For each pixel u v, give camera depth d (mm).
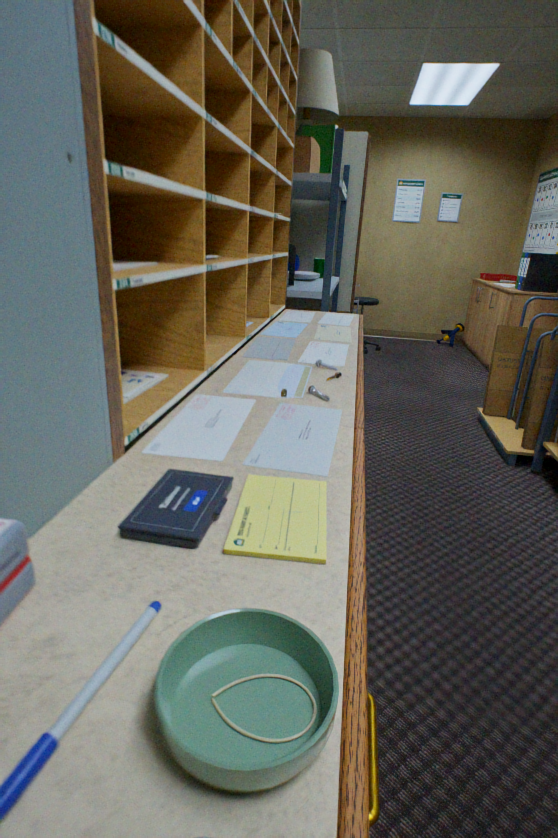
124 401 696
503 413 3135
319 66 2001
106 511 466
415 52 3429
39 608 344
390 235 5614
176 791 236
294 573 394
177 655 290
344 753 259
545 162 4857
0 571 317
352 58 3608
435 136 5190
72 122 419
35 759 238
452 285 5696
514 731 1195
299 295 1840
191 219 790
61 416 450
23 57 354
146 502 459
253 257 1187
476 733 1185
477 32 3058
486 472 2561
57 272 421
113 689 287
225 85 966
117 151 772
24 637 320
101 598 357
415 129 5198
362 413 769
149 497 468
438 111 4917
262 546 417
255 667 302
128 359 900
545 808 1033
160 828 222
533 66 3574
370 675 1327
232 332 1187
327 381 930
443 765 1108
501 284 4755
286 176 1638
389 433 3014
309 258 2640
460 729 1192
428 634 1477
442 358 5080
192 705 276
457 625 1518
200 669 298
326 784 243
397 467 2564
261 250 1423
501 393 3111
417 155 5281
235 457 593
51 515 451
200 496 475
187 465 566
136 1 629
